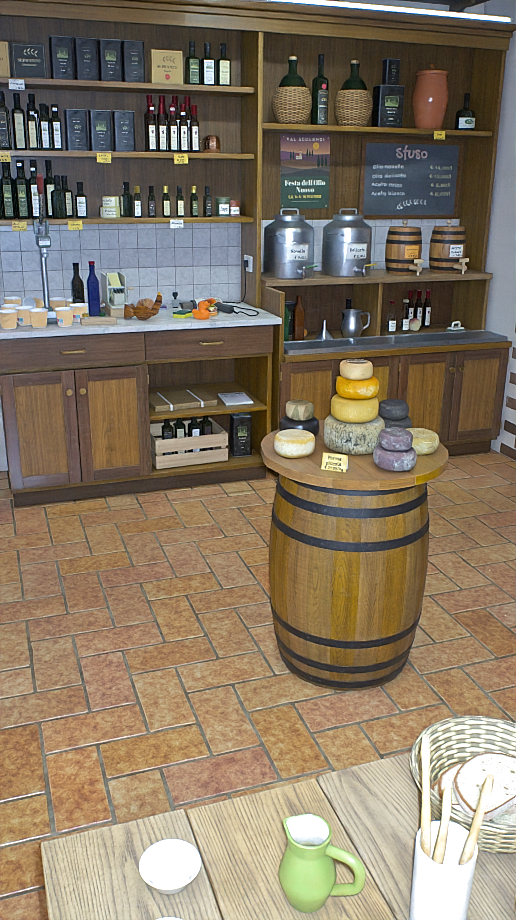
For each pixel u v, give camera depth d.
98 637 2.841
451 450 4.720
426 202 4.723
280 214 4.269
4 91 3.816
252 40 3.933
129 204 4.078
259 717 2.428
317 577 2.399
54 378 3.743
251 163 4.136
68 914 0.916
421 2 4.346
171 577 3.276
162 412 4.063
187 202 4.278
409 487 2.367
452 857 0.904
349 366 2.378
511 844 0.982
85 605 3.053
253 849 1.010
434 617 2.992
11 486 3.843
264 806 1.081
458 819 0.971
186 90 3.888
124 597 3.114
